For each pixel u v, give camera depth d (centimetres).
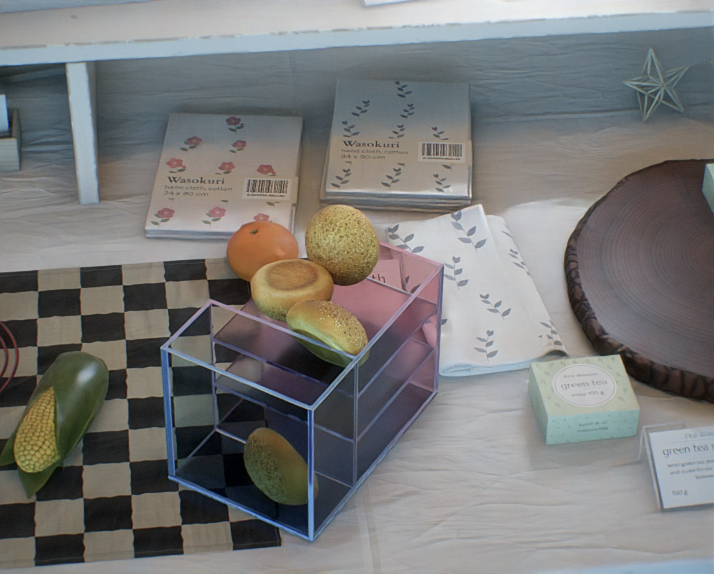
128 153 213.6
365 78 225.3
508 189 209.2
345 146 210.5
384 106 216.4
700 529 171.5
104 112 219.6
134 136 216.0
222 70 226.2
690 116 220.0
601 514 172.7
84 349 188.8
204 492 173.5
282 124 215.8
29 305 193.7
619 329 188.0
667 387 184.0
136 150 214.0
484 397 184.2
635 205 203.0
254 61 227.8
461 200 204.7
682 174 207.3
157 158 213.0
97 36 195.1
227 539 169.9
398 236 200.1
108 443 178.9
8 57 194.1
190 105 220.8
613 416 178.3
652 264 195.6
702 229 200.0
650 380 184.6
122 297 194.8
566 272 196.3
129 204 206.6
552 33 199.6
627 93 223.5
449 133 212.5
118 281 196.7
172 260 199.5
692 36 232.9
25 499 173.4
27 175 210.4
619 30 200.3
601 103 221.9
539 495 174.5
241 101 221.5
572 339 190.7
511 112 220.3
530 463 177.6
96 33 195.5
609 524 171.8
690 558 168.8
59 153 213.6
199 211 203.6
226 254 196.1
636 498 174.2
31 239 201.9
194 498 173.7
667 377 183.6
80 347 189.0
